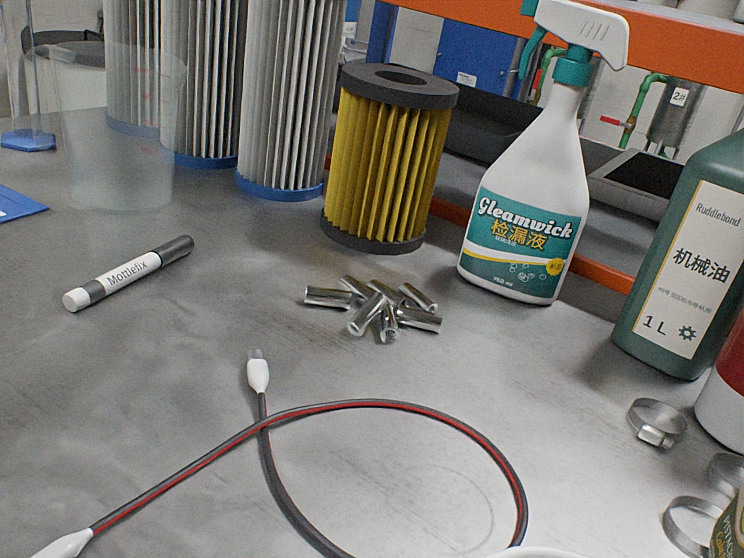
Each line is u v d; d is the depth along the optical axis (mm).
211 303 512
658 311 525
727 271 482
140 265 516
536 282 591
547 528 368
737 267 478
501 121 1222
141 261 519
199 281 538
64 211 605
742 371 443
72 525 315
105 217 610
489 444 415
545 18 513
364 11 3630
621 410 483
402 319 527
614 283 694
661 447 452
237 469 365
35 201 607
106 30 779
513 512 374
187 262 562
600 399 491
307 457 383
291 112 671
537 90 2649
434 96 572
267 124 686
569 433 448
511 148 567
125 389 406
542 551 215
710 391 474
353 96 588
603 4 610
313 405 415
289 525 338
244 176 724
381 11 1383
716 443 468
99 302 485
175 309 495
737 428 453
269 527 334
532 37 527
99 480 341
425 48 3491
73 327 453
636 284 539
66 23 2415
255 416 406
